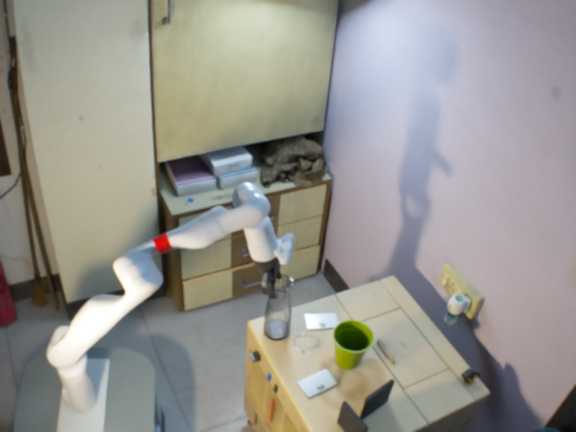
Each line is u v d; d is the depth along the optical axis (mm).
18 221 2248
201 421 2092
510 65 1441
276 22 2033
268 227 1460
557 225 1411
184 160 2376
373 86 2054
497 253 1651
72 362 1547
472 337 1833
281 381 1611
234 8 1930
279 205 2393
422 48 1757
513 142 1500
